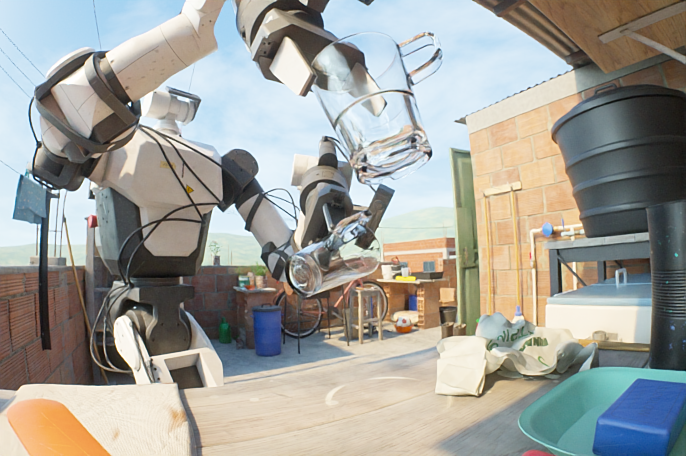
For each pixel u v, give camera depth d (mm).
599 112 1309
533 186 2554
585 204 1514
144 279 630
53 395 271
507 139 2786
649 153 1157
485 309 2934
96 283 2473
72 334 1750
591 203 1458
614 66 429
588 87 2085
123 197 578
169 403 308
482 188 3033
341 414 320
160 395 327
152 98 653
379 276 5279
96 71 311
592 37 370
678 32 301
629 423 156
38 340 1171
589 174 1436
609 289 769
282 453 241
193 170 673
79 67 329
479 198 3064
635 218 1231
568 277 2244
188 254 669
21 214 939
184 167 656
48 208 1324
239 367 2881
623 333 585
